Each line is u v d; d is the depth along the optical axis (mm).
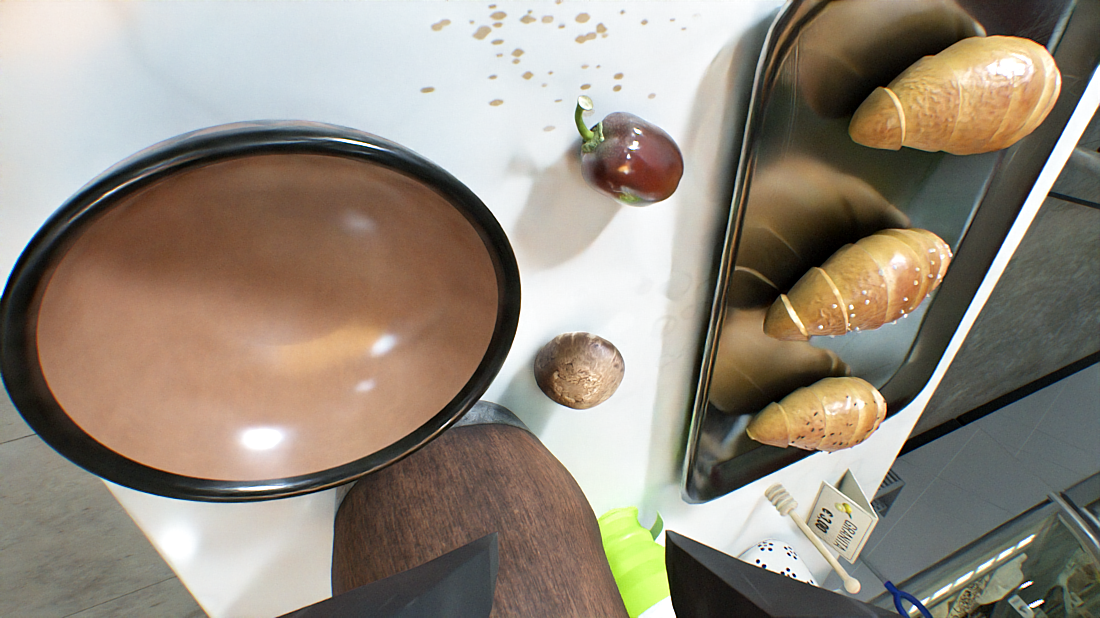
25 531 1363
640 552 466
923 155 390
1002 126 322
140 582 1602
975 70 306
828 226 390
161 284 205
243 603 367
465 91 242
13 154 192
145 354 212
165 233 194
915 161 390
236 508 319
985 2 333
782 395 499
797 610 109
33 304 161
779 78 302
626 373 397
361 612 111
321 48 211
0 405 1177
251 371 240
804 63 303
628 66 266
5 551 1371
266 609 379
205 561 332
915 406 652
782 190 351
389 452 254
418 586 127
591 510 321
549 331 343
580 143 279
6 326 160
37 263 154
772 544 679
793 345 459
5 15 172
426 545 267
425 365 260
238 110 211
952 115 311
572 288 331
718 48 281
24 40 177
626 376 398
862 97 335
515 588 256
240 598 363
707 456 505
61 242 154
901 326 518
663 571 448
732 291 387
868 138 325
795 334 395
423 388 259
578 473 442
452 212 209
